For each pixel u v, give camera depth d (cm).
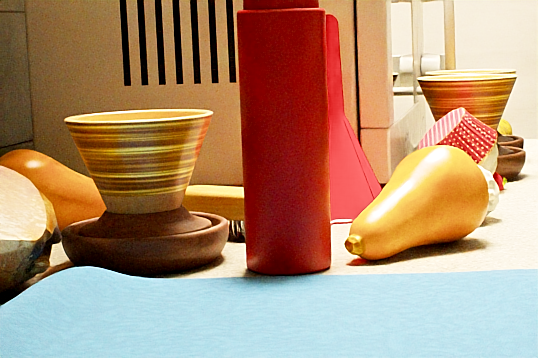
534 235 81.1
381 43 98.6
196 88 101.7
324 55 70.9
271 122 69.7
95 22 102.5
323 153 71.2
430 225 75.6
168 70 101.9
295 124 69.7
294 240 70.5
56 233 69.5
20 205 69.2
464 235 78.4
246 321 58.0
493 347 51.5
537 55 159.7
